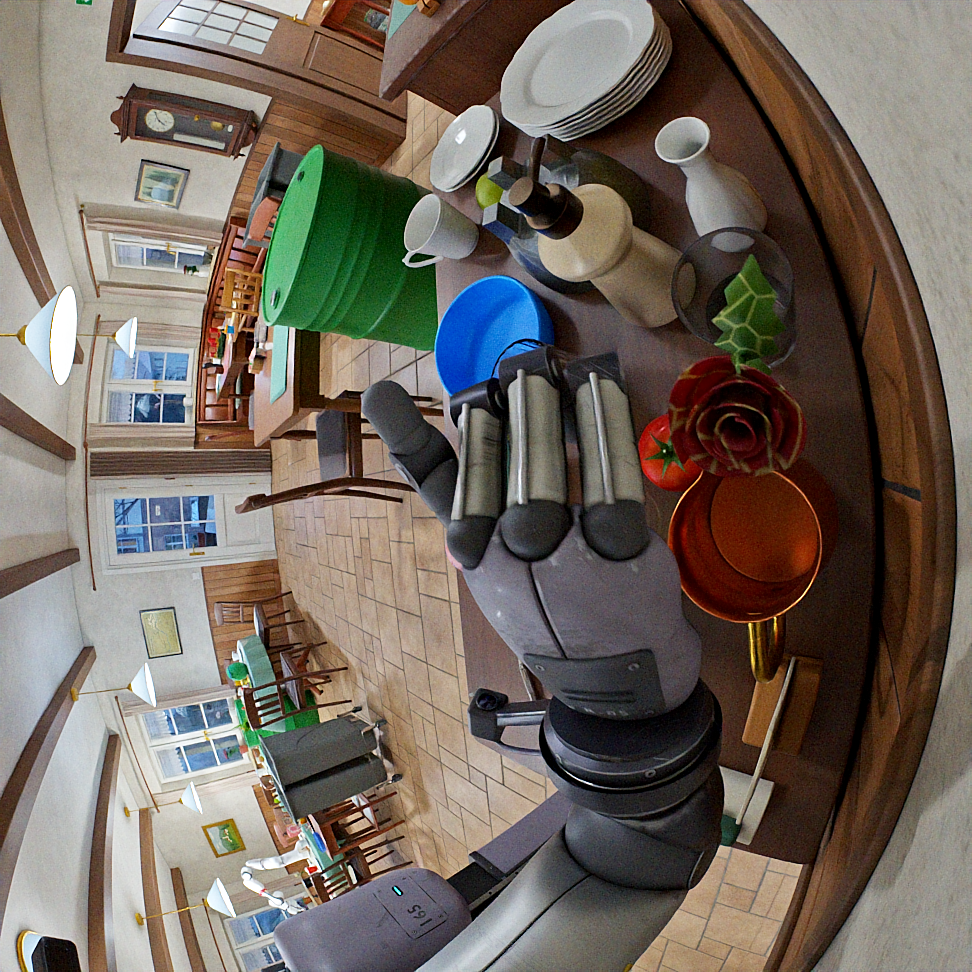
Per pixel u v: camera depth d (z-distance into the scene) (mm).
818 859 180
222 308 2278
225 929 2358
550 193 191
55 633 2115
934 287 63
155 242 2766
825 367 210
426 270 1074
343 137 2104
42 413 2215
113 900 1092
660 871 95
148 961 908
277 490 4384
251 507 1398
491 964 73
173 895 2224
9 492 1603
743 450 93
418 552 2080
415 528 2093
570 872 107
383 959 210
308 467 3427
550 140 251
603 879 102
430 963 80
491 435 102
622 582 76
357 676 2850
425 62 482
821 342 210
